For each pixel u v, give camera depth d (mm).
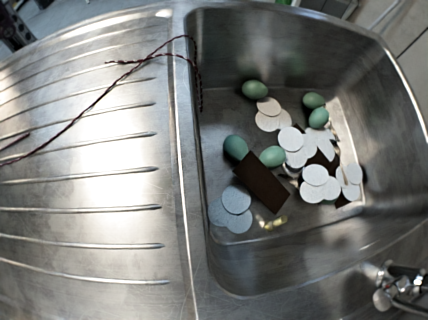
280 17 316
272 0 1381
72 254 195
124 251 200
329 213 484
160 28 282
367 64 395
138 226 207
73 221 205
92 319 174
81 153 226
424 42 382
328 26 319
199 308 180
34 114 240
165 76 255
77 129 234
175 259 200
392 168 375
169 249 202
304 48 402
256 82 508
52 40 278
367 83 422
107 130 234
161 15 293
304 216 482
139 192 217
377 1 555
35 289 175
